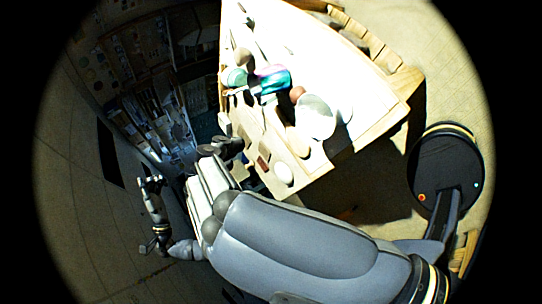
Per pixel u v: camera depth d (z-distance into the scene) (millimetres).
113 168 1780
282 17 353
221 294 3055
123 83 1869
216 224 71
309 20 321
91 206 961
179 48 2144
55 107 634
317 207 2369
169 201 4209
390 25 551
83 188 932
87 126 1304
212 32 1385
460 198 422
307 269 50
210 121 3496
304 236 51
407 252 315
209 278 3191
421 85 608
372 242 51
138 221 1833
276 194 1094
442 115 562
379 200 1312
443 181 531
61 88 718
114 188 1588
